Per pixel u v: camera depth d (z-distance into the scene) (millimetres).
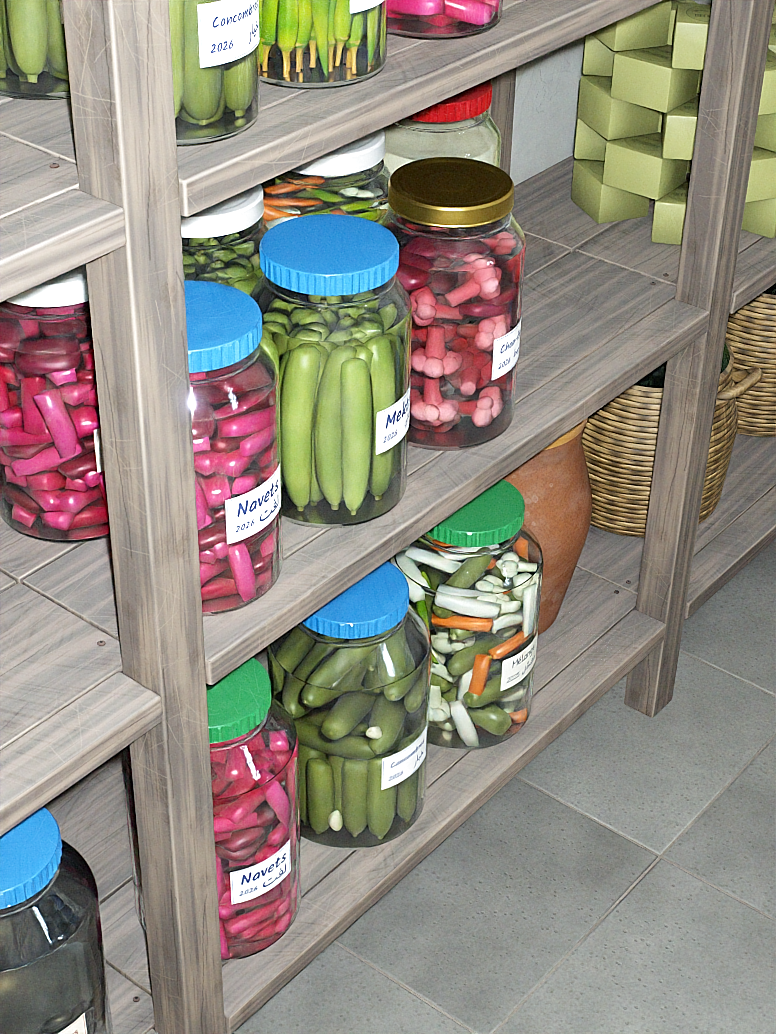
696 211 1608
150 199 984
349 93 1116
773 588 2150
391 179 1356
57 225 947
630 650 1823
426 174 1368
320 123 1076
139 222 984
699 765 1883
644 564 1846
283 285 1237
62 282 1202
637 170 1734
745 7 1484
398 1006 1606
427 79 1147
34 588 1269
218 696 1369
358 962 1648
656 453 1768
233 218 1303
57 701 1165
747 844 1787
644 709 1944
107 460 1092
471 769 1668
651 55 1686
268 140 1050
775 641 2063
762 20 1505
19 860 1220
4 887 1199
